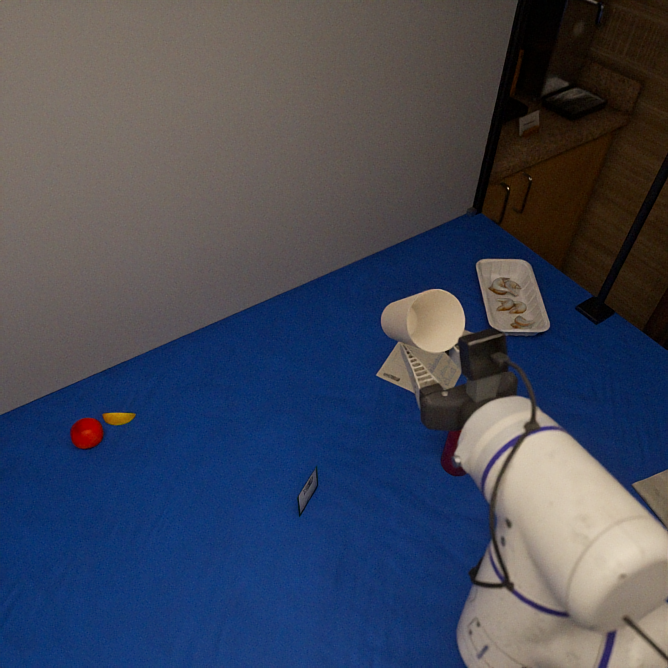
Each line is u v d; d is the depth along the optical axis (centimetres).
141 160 90.6
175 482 98.4
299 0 88.0
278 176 107.8
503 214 173.6
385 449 102.6
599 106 180.6
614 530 41.3
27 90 75.4
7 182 81.5
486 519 93.8
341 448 102.8
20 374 104.3
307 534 92.1
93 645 81.3
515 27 115.7
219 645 81.3
